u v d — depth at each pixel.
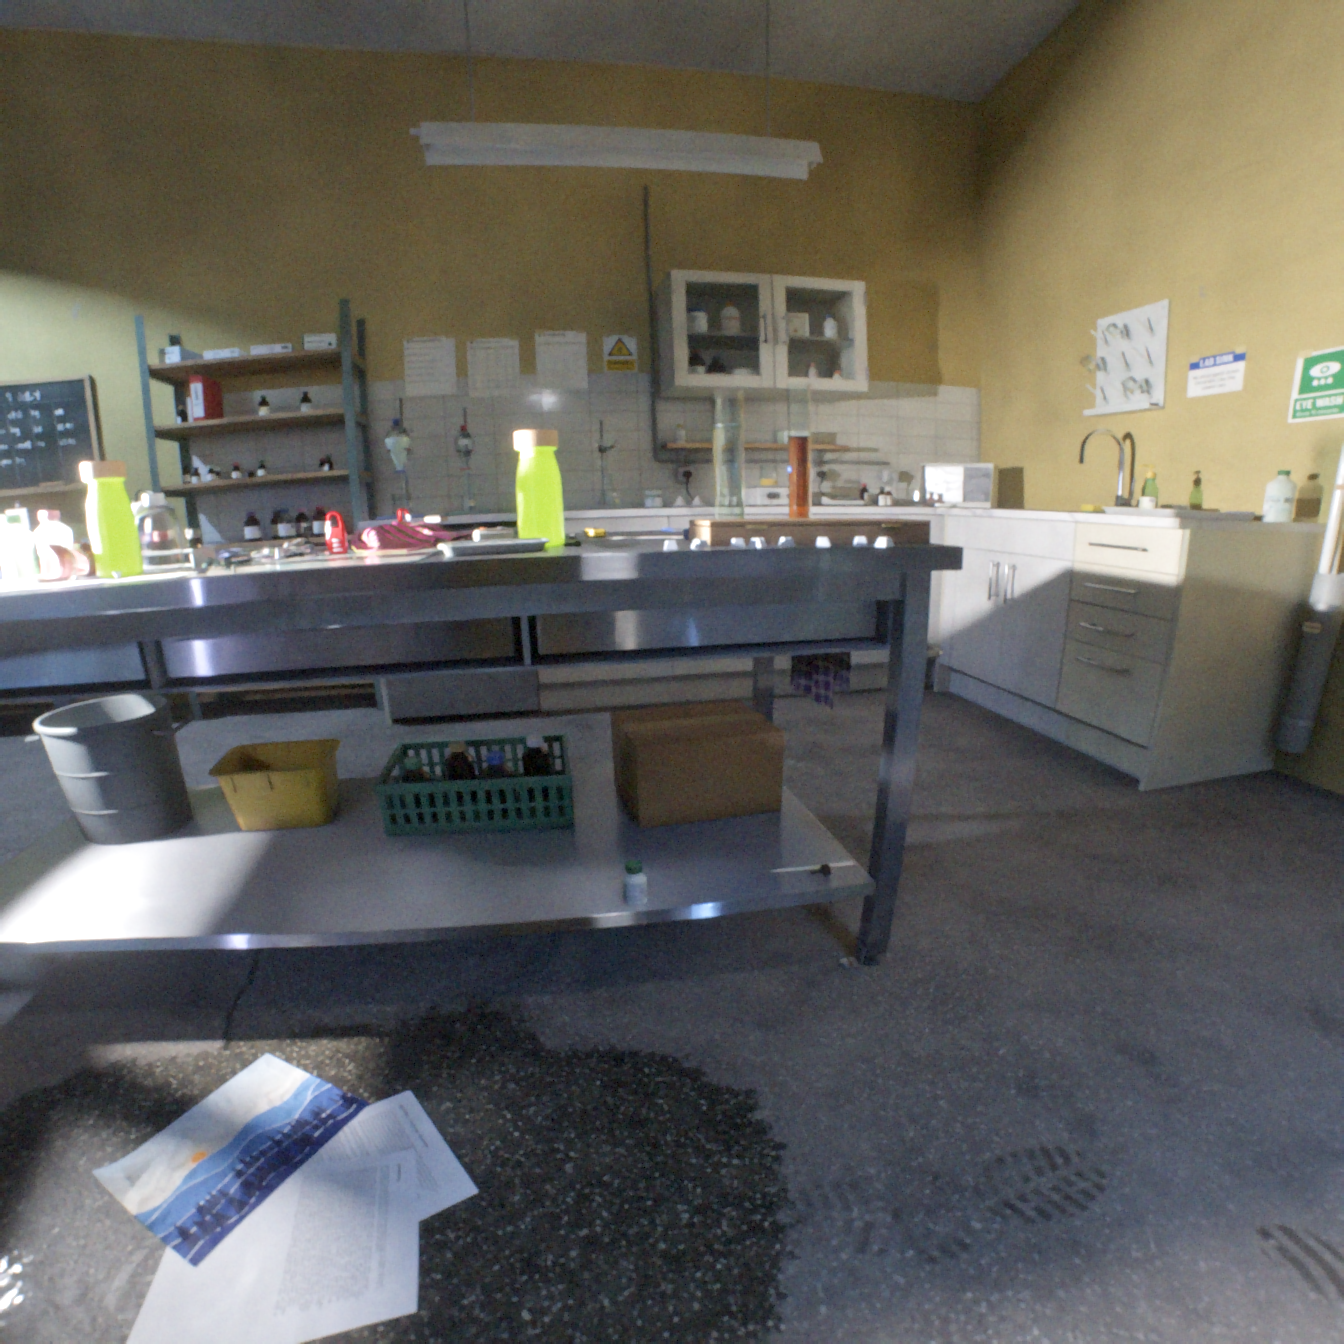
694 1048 1.008
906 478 3.294
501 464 2.995
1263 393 1.821
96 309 2.489
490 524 2.886
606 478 3.085
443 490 2.990
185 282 2.521
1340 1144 0.736
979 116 2.769
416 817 1.324
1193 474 2.121
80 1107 0.836
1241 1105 0.798
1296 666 1.760
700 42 2.390
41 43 2.186
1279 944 1.119
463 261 2.690
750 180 2.744
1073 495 2.726
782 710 2.777
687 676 2.904
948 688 2.977
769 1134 0.829
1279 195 1.687
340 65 2.354
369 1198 0.725
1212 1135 0.759
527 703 2.724
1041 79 2.406
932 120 2.757
